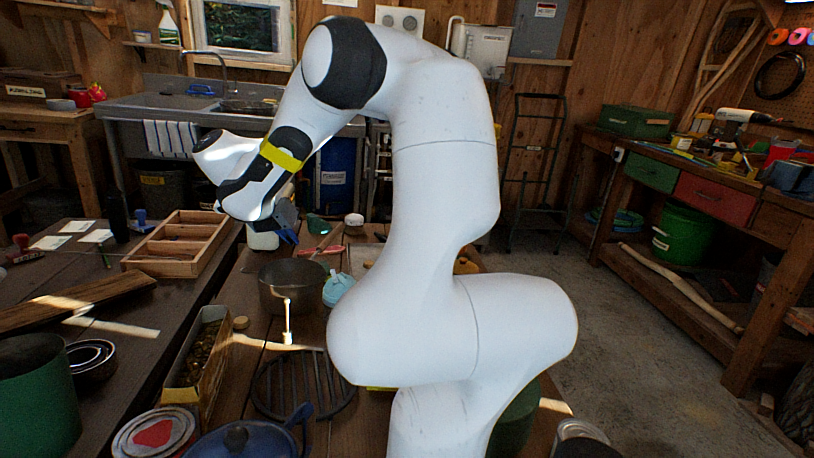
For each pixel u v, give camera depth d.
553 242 3.362
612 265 2.803
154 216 2.700
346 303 0.412
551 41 3.033
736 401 1.945
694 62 3.189
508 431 0.671
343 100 0.485
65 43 2.857
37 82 2.532
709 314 2.208
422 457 0.467
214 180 0.854
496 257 3.027
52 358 0.700
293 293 0.953
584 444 0.422
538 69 3.213
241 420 0.519
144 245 1.221
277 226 0.965
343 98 0.482
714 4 3.045
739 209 1.942
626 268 2.670
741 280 2.455
